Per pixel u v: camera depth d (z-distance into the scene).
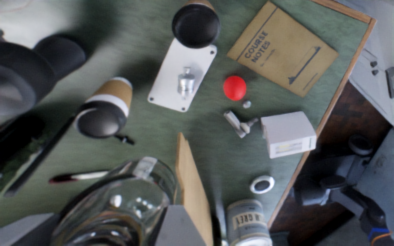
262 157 0.619
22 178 0.282
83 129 0.317
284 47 0.505
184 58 0.417
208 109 0.502
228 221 0.614
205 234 0.481
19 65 0.249
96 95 0.335
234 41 0.464
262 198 0.690
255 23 0.460
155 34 0.400
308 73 0.555
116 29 0.371
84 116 0.311
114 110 0.328
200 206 0.498
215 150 0.553
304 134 0.528
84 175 0.442
